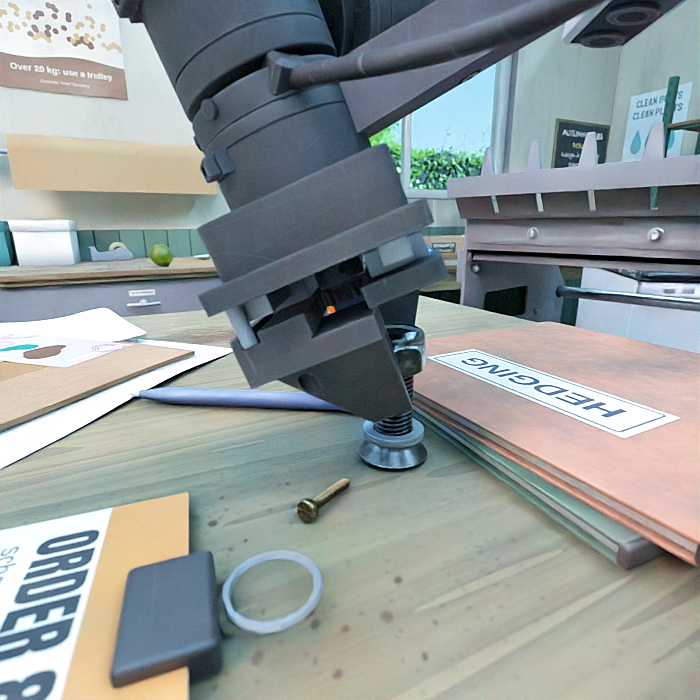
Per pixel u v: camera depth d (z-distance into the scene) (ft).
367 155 0.406
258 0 0.421
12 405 0.750
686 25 8.492
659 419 0.626
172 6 0.427
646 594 0.398
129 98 5.881
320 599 0.395
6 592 0.383
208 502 0.534
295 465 0.614
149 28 0.465
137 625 0.332
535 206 2.375
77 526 0.465
